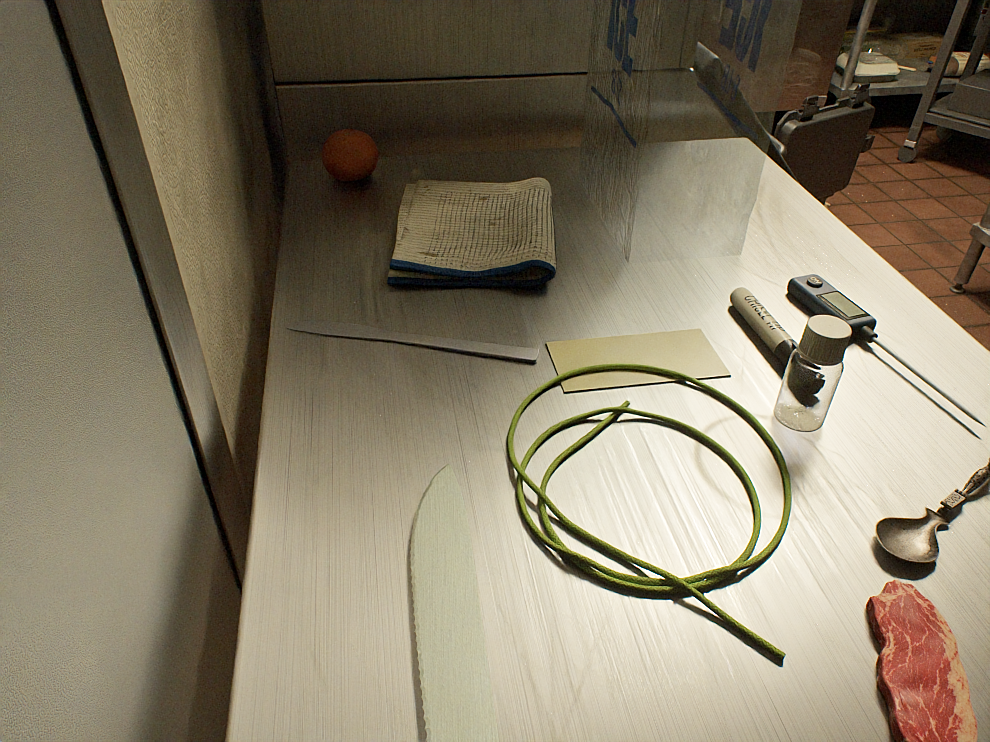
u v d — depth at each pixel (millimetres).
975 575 467
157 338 436
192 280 530
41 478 279
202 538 493
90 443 326
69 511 300
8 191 276
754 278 736
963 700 394
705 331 664
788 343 619
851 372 622
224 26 767
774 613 443
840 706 400
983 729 393
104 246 366
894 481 527
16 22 297
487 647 422
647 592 449
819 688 407
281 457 535
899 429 569
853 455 546
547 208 798
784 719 394
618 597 449
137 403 391
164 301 439
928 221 2758
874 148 3285
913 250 2590
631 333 660
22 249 282
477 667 405
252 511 497
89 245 347
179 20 572
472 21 931
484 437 554
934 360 637
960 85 2964
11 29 292
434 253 732
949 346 653
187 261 521
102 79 372
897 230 2701
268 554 469
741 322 676
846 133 2418
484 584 454
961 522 500
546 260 706
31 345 281
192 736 435
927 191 2955
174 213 500
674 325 671
